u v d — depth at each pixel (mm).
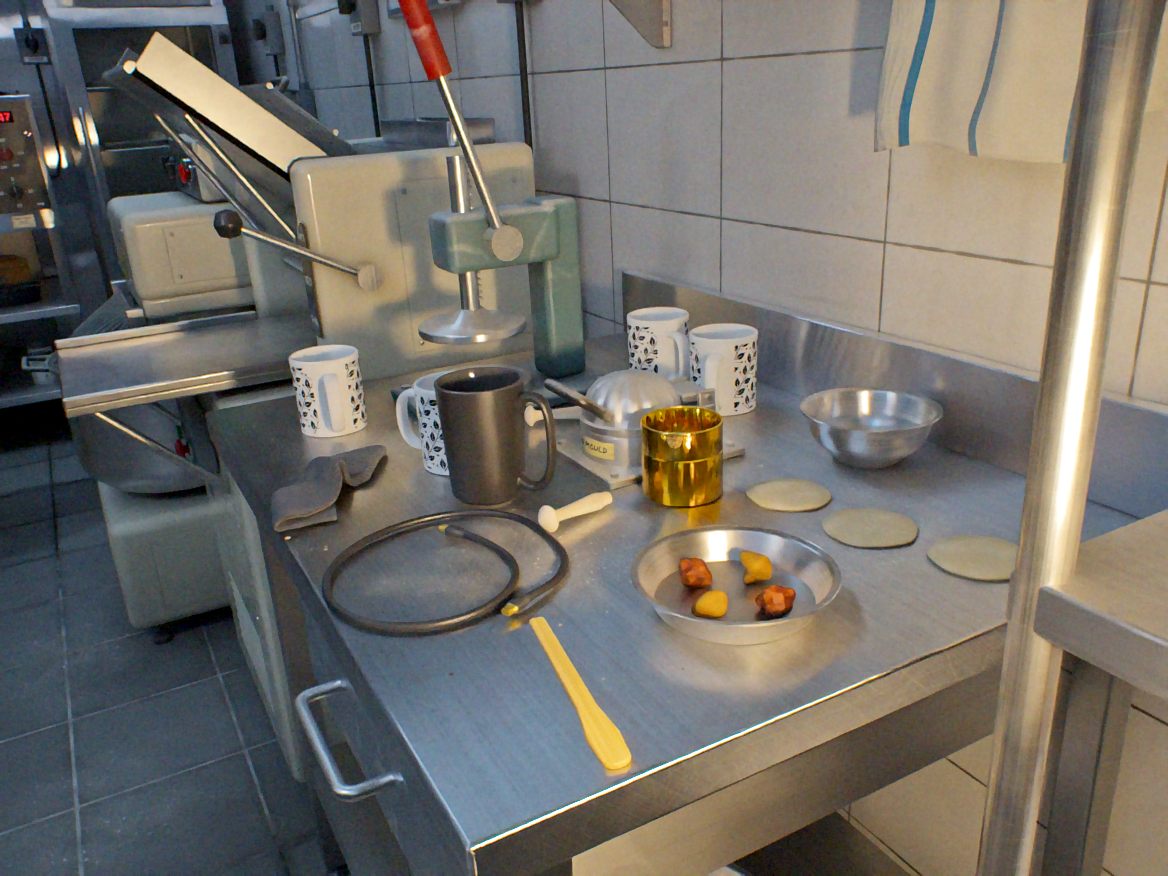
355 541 888
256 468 1079
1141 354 833
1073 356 401
